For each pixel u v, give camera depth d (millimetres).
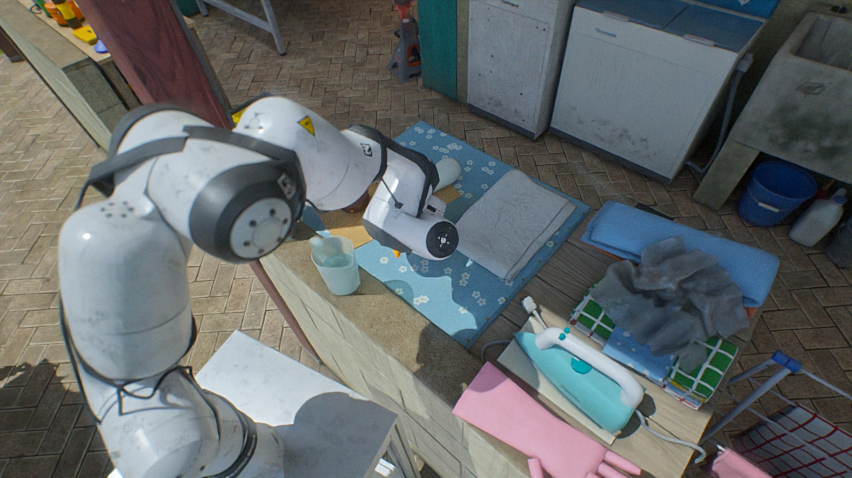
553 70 2418
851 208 2318
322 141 501
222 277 2200
